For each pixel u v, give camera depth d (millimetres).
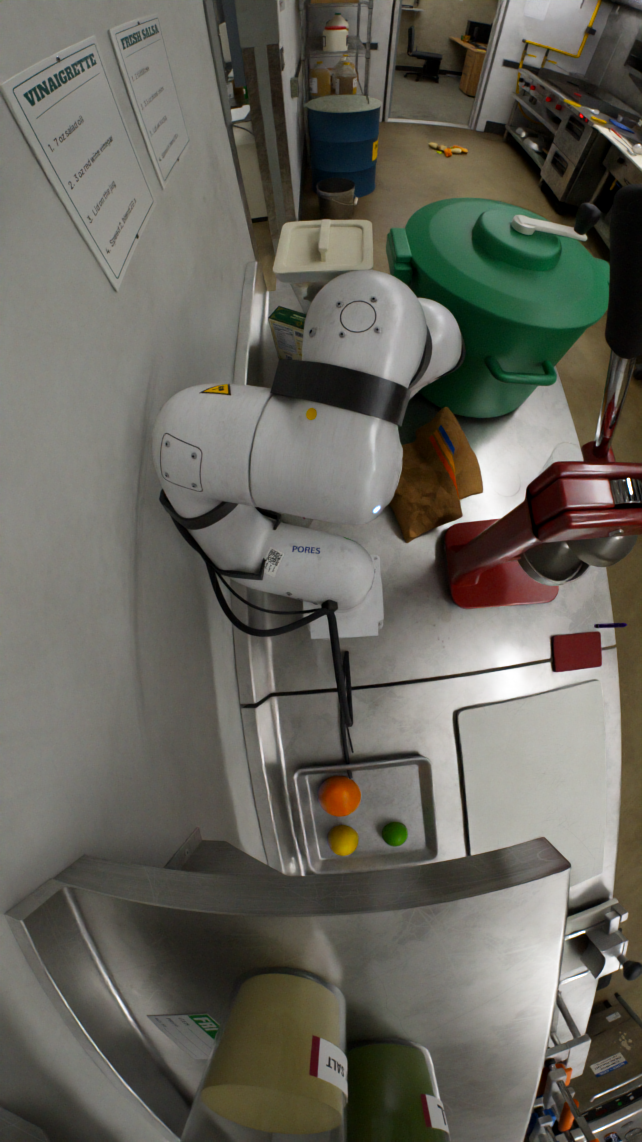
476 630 678
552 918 134
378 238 1929
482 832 605
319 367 192
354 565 397
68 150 110
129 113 150
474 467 722
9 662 140
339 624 588
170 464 217
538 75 1467
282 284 1809
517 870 149
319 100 1327
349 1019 116
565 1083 295
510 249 409
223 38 565
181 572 392
